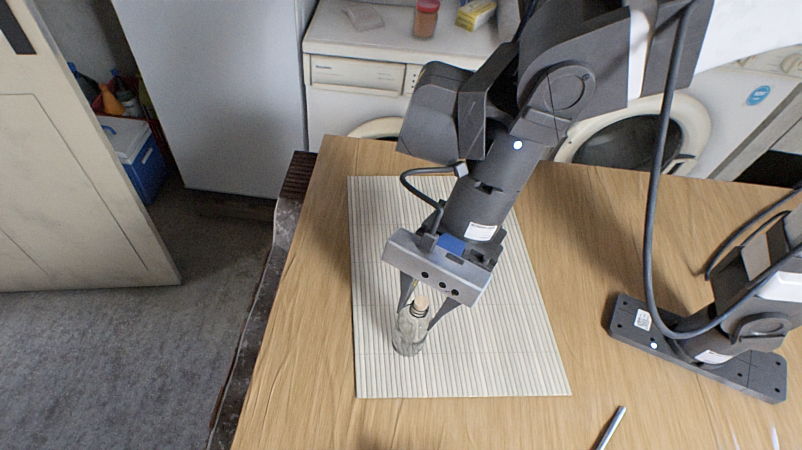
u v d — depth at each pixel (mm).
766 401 481
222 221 1923
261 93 1317
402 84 1167
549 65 261
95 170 1205
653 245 601
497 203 357
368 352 508
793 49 981
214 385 1520
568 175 675
